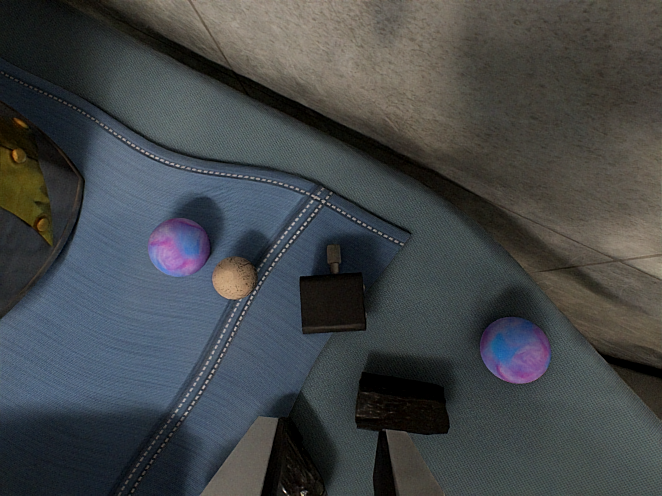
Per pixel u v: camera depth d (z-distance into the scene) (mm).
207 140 301
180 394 283
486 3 144
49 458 286
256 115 300
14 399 293
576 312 547
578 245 314
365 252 279
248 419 275
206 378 282
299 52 245
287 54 255
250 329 282
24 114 312
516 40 152
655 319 401
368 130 305
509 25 148
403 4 164
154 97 308
